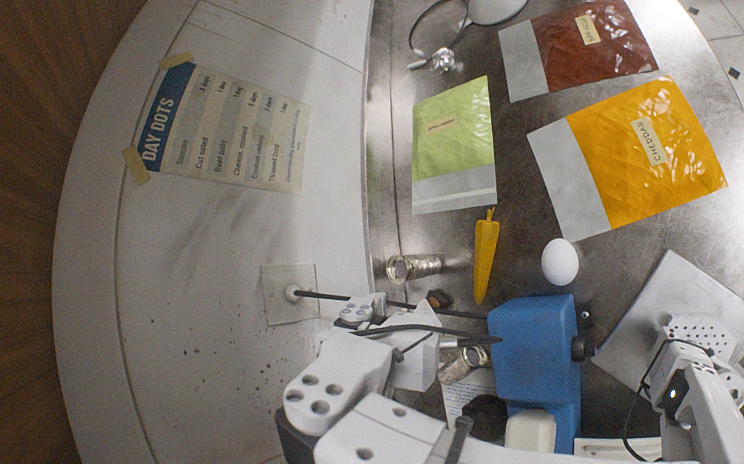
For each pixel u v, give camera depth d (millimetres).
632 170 242
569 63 285
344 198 384
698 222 214
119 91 98
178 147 171
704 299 196
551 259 267
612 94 268
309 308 294
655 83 234
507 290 337
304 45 331
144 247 134
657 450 154
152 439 83
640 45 234
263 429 192
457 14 411
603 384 257
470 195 373
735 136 184
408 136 453
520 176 335
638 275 250
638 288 249
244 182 246
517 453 60
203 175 200
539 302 265
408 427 62
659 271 228
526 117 332
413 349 125
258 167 264
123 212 115
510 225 340
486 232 326
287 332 263
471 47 388
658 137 224
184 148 178
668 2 208
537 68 324
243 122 246
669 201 230
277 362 240
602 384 258
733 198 189
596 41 257
